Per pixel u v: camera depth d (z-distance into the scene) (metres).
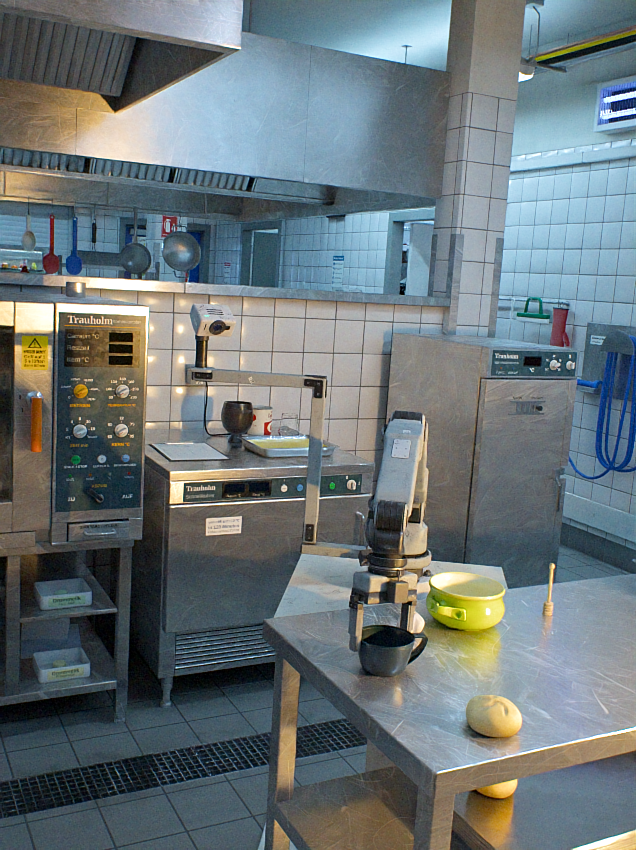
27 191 6.499
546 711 1.449
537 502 3.740
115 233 10.440
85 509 2.846
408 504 1.579
